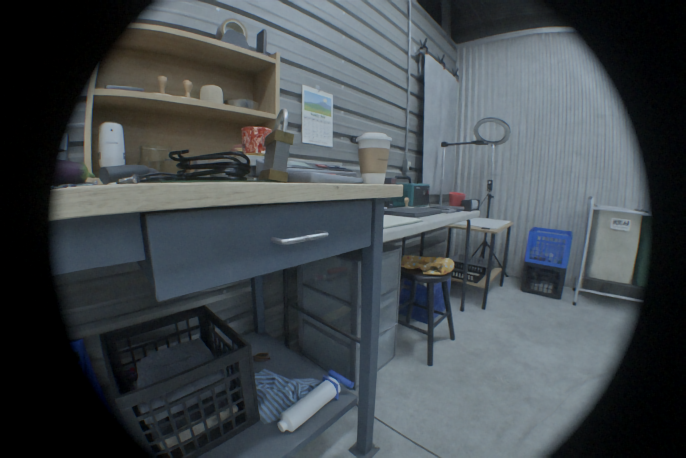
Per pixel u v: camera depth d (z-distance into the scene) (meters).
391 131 1.931
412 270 1.394
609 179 1.947
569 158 2.146
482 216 2.748
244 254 0.408
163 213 0.316
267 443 0.655
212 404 0.645
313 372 0.960
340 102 1.512
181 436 0.583
